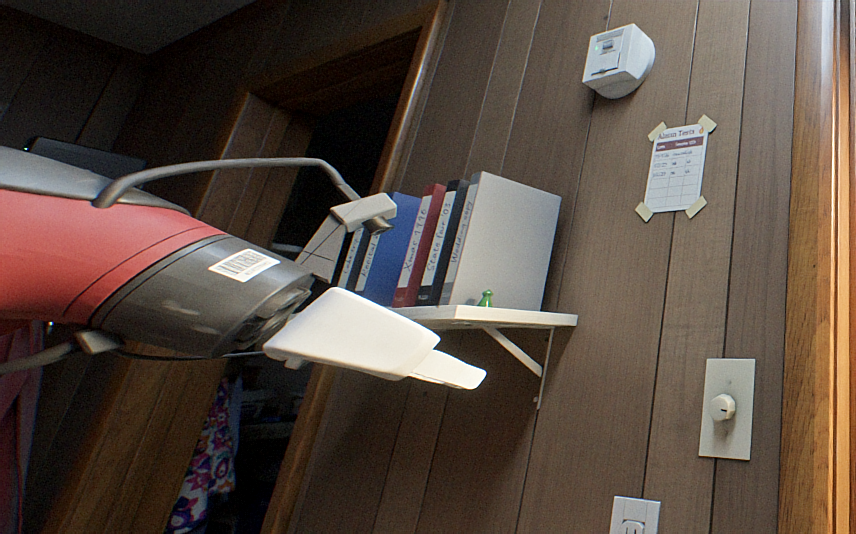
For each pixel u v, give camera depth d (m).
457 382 0.357
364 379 0.709
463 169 0.770
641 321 0.554
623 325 0.562
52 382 1.135
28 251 0.236
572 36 0.765
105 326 0.260
